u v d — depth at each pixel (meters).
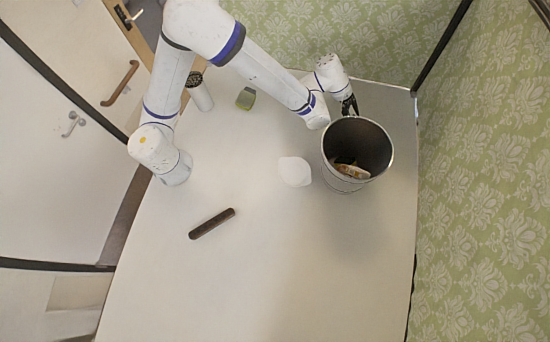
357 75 1.227
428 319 0.646
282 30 1.070
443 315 0.583
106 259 1.493
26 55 0.722
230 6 0.996
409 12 0.813
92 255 1.357
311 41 1.092
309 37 1.072
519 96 0.445
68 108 1.026
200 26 0.436
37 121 0.869
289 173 1.031
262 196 1.001
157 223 0.976
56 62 0.886
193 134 1.153
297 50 1.174
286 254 0.899
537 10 0.340
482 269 0.487
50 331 1.008
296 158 1.041
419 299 0.736
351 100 1.013
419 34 0.892
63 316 1.116
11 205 0.794
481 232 0.522
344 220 0.939
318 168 1.039
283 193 1.001
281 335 0.778
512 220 0.424
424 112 1.040
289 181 1.016
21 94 0.758
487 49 0.582
